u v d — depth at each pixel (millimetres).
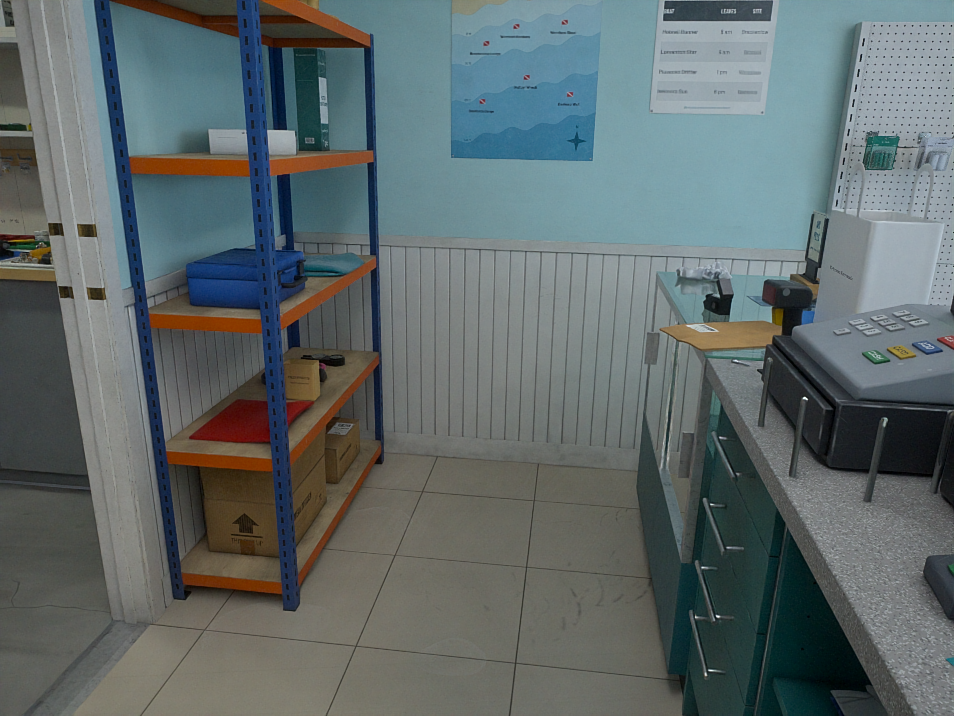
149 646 1995
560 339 2966
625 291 2872
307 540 2343
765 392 1151
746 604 1263
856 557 810
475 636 2059
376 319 2949
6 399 2691
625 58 2617
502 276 2918
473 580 2316
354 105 2792
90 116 1688
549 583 2308
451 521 2664
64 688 1834
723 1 2520
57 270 1782
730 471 1263
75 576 2297
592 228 2814
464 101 2733
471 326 3000
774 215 2712
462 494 2864
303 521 2356
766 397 1157
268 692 1840
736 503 1372
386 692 1847
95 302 1795
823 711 1119
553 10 2599
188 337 2205
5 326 2598
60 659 1939
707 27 2550
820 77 2553
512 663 1957
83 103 1662
